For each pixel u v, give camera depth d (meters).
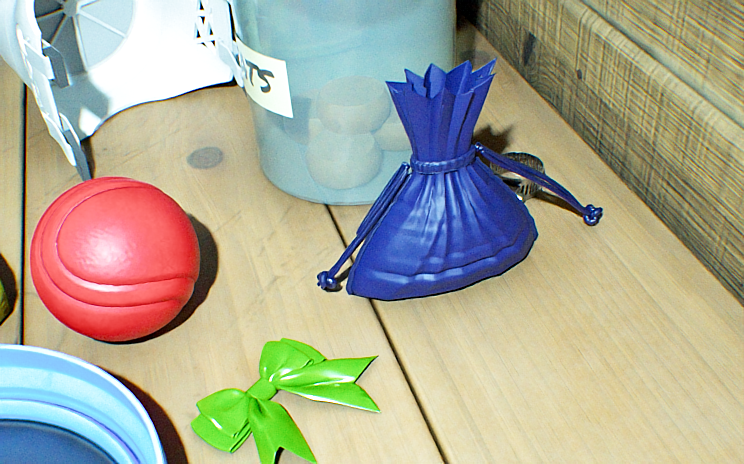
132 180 0.373
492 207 0.386
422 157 0.369
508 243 0.394
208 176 0.494
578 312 0.390
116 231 0.350
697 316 0.383
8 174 0.510
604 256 0.418
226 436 0.342
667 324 0.380
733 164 0.380
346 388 0.358
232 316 0.402
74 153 0.481
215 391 0.367
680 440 0.332
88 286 0.349
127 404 0.328
